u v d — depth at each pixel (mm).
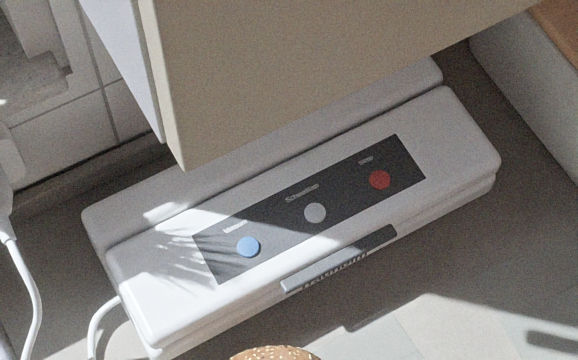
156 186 947
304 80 422
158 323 891
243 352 925
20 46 858
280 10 369
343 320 975
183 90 379
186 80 375
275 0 362
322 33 398
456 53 1113
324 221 935
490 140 1065
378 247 987
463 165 964
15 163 914
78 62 875
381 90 997
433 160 965
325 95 443
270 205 941
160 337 888
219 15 351
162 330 889
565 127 998
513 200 1034
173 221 935
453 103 994
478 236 1016
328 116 983
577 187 1042
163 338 889
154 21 338
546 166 1052
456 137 977
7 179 902
